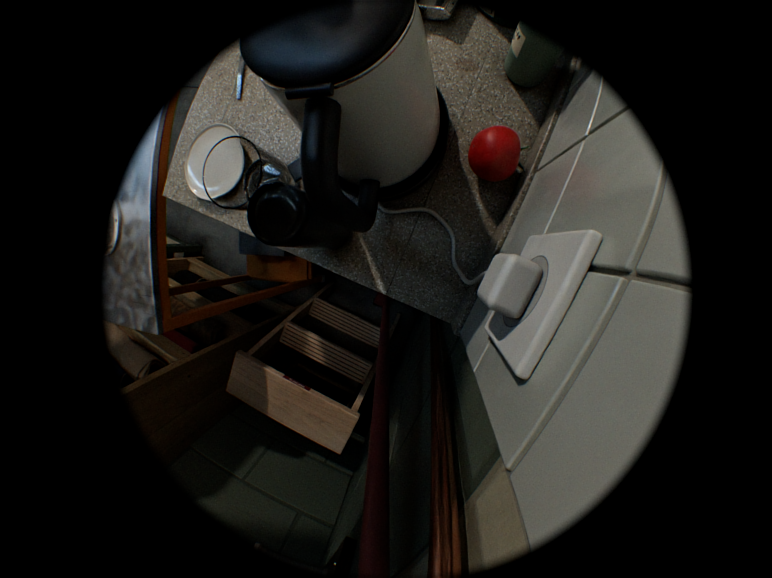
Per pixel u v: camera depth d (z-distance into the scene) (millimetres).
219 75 349
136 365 599
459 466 189
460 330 320
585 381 93
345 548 344
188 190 386
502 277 146
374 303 1197
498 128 263
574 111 217
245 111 354
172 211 1385
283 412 759
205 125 365
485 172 286
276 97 161
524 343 135
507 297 146
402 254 359
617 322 89
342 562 318
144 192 397
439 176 337
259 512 692
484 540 115
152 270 422
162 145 401
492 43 298
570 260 123
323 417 743
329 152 153
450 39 304
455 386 289
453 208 341
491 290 151
